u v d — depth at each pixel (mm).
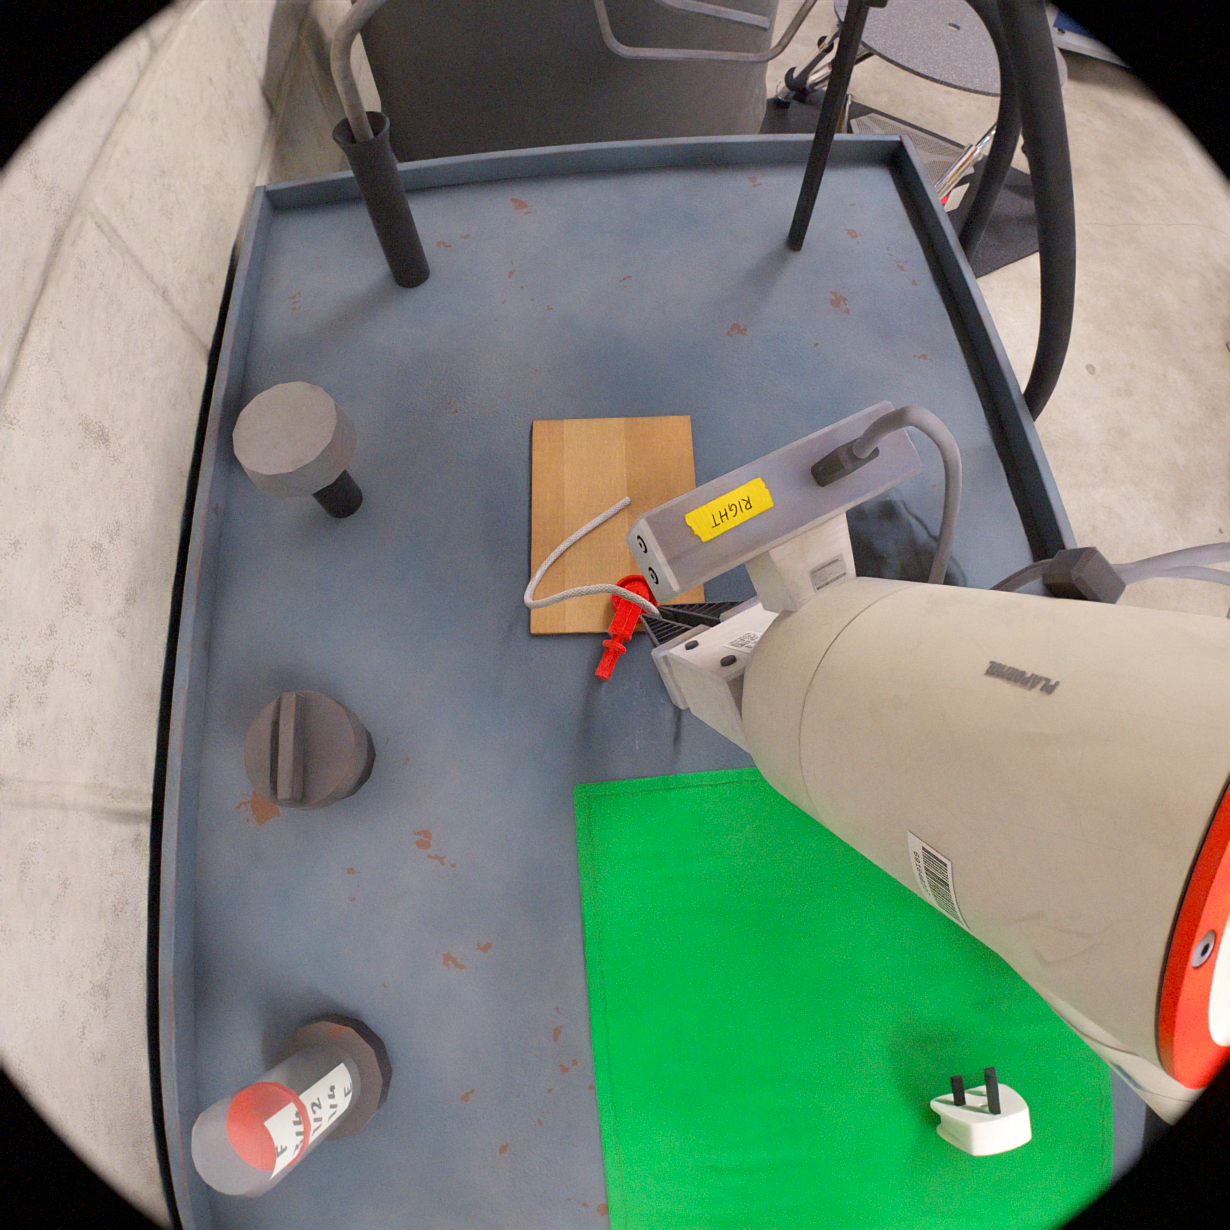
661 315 556
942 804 121
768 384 532
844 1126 365
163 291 505
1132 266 1644
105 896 390
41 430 370
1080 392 1501
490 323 556
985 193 525
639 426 516
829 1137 364
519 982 397
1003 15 215
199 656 452
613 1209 353
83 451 409
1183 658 93
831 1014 387
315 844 424
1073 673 107
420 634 469
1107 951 86
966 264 543
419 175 599
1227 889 74
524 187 611
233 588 482
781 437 516
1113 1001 87
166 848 399
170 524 508
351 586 481
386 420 527
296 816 430
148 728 458
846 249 580
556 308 560
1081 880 91
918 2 1282
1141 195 1750
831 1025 385
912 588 172
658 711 449
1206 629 98
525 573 483
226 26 578
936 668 134
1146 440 1459
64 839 362
